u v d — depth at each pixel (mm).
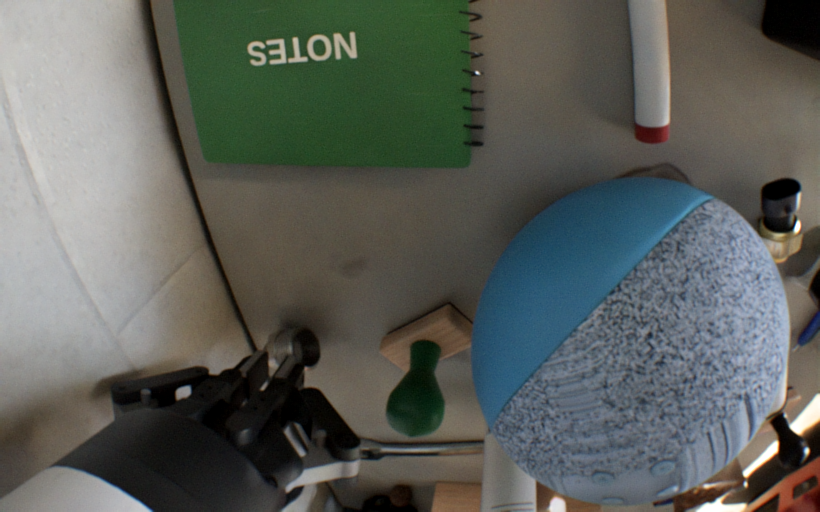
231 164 222
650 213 106
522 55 163
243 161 204
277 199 223
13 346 108
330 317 252
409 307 232
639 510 317
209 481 80
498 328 123
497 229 198
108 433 83
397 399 174
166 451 82
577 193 145
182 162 240
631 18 137
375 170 201
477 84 173
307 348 261
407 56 164
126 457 73
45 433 109
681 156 159
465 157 175
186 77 193
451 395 261
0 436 87
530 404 99
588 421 83
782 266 160
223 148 204
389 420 172
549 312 106
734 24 129
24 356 112
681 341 76
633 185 125
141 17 201
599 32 150
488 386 120
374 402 285
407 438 301
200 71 190
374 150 184
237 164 220
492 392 117
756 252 84
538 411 96
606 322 90
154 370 190
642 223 104
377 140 181
